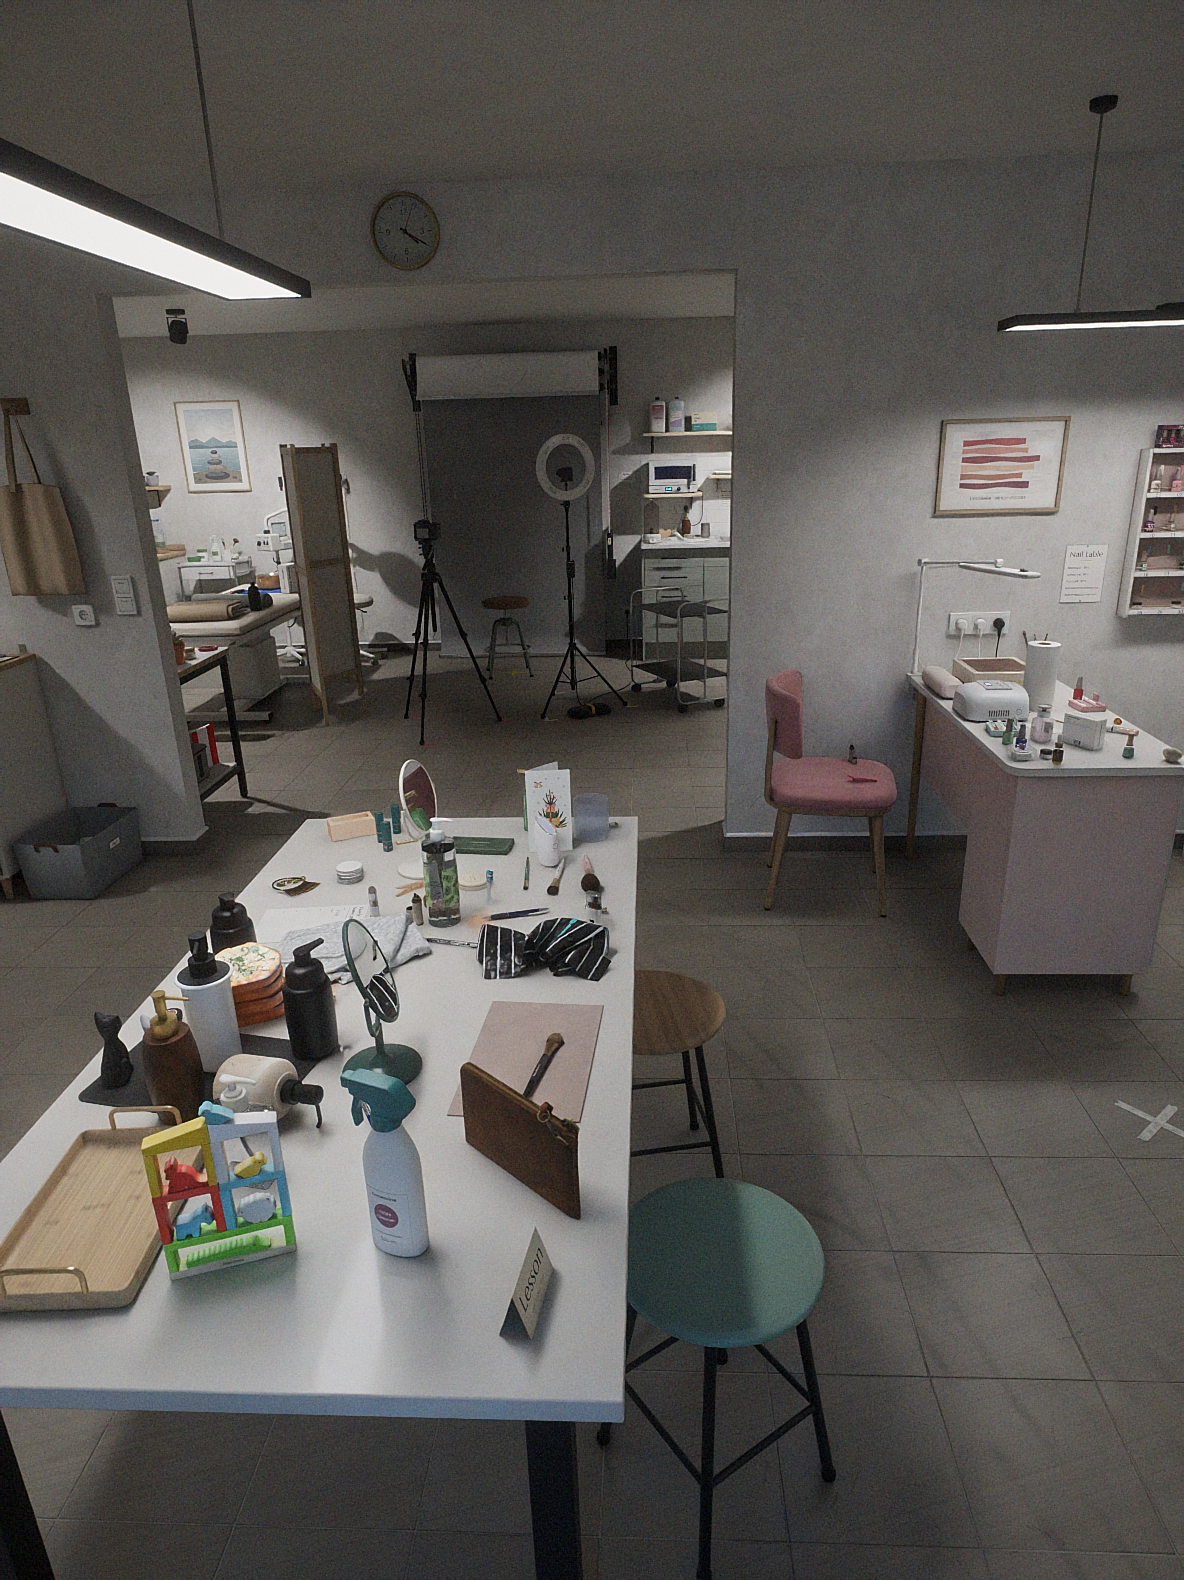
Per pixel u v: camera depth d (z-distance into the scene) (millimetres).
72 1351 1041
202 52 2213
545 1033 1570
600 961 1752
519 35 2170
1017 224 3321
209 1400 996
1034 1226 2159
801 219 3346
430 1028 1598
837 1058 2758
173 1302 1097
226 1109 1093
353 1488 1657
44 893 3877
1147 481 3508
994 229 3329
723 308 6927
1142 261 3340
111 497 3776
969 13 2124
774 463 3618
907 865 3969
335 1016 1532
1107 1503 1601
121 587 3883
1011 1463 1667
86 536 3832
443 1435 1741
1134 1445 1690
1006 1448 1692
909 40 2261
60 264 3505
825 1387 1808
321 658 6560
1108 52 2369
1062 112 2813
